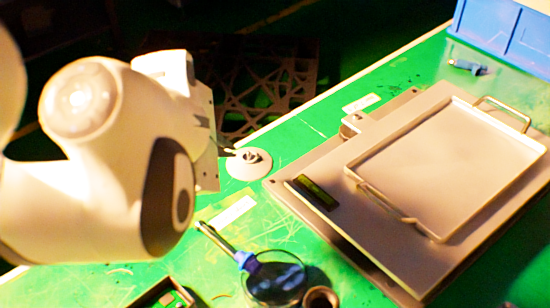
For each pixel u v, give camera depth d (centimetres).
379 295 69.7
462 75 103.2
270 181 82.6
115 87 40.1
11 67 26.4
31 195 44.0
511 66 105.0
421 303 67.3
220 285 71.2
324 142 88.9
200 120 53.5
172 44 231.2
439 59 107.2
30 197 44.0
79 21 237.5
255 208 80.5
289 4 280.2
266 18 270.7
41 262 46.6
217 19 270.8
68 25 235.3
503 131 82.4
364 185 73.0
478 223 70.4
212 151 63.8
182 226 45.7
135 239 42.2
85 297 70.4
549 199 80.7
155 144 43.6
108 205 41.7
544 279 70.9
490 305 68.4
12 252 45.1
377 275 70.4
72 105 40.3
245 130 191.2
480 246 73.5
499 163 77.6
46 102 40.9
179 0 257.5
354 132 88.2
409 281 64.4
